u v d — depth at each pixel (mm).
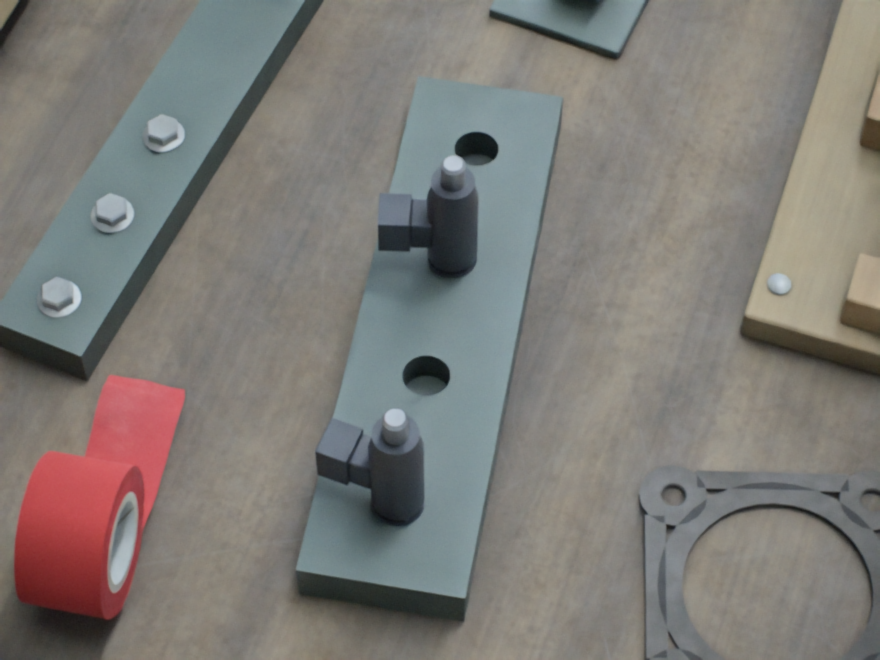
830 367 659
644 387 654
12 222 688
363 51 730
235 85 702
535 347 662
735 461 640
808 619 610
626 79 724
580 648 604
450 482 617
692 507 628
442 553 604
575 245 684
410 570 600
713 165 703
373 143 707
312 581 605
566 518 628
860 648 602
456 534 607
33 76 723
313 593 611
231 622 608
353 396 633
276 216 690
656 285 676
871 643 603
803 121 715
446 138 688
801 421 648
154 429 642
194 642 604
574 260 681
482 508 612
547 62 728
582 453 641
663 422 647
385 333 646
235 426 645
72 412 647
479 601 613
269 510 629
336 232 687
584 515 629
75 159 703
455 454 622
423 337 645
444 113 694
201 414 647
